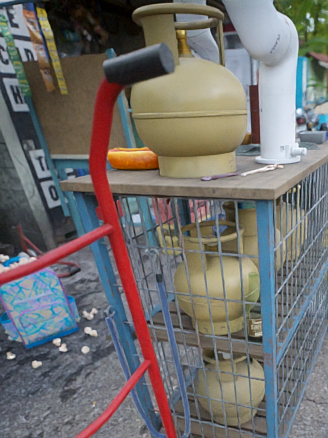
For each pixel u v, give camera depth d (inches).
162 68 17.19
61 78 96.80
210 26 30.83
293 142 37.67
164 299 35.30
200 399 49.29
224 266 38.66
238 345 40.39
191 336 42.31
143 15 26.53
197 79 27.50
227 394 47.03
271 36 29.99
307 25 603.95
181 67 27.55
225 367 46.03
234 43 237.92
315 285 53.64
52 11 184.08
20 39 113.00
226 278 38.10
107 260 37.67
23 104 116.88
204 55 40.75
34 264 17.65
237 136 31.33
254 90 50.60
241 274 32.89
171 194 29.55
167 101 27.67
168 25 26.39
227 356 48.59
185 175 31.85
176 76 27.31
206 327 42.14
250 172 32.40
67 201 125.33
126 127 102.05
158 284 34.34
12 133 111.99
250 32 30.24
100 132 20.04
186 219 52.79
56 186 121.09
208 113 28.38
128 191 30.72
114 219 23.24
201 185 28.60
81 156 112.54
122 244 24.23
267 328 34.80
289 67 34.00
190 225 40.72
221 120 29.22
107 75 18.06
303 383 59.03
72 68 98.83
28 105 108.32
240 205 68.94
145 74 17.62
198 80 27.52
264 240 29.91
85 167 115.71
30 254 120.45
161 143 29.93
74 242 20.20
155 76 17.74
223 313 39.42
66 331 79.55
